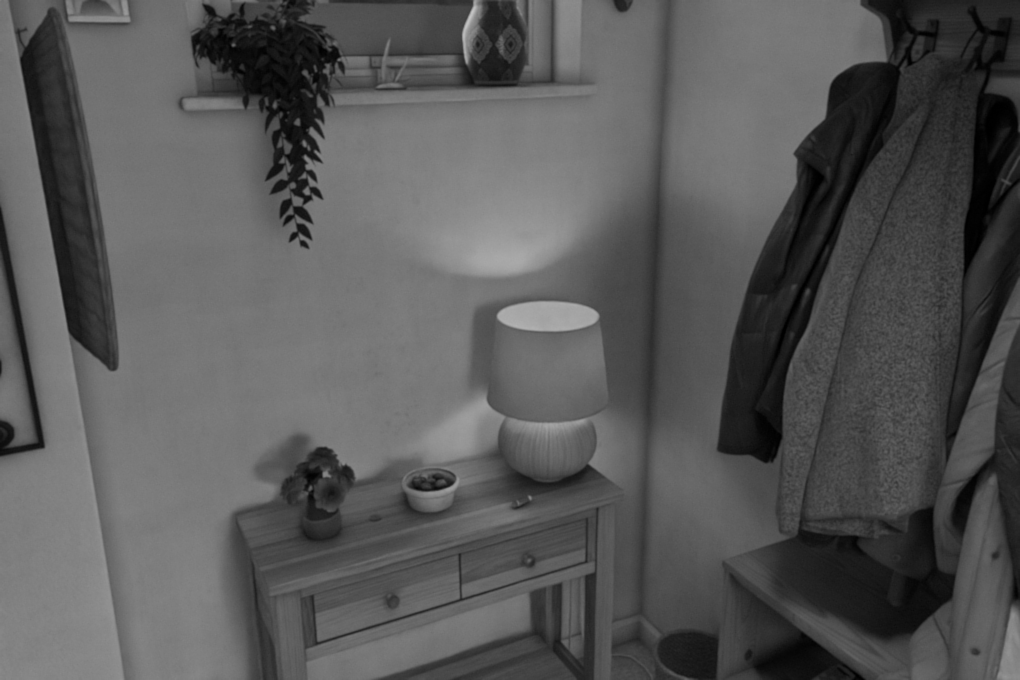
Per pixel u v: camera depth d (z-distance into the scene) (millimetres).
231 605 2182
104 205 1810
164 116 1815
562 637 2710
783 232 1599
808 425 1536
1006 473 1317
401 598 1984
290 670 1897
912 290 1457
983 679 1385
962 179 1439
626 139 2324
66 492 1019
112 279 1855
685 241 2350
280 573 1848
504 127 2158
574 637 2721
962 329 1456
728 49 2104
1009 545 1375
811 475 1572
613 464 2612
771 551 1924
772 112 2009
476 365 2308
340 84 1893
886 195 1484
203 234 1911
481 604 2088
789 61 1944
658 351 2531
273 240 1982
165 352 1944
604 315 2448
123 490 1987
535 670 2437
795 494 1570
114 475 1969
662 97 2338
